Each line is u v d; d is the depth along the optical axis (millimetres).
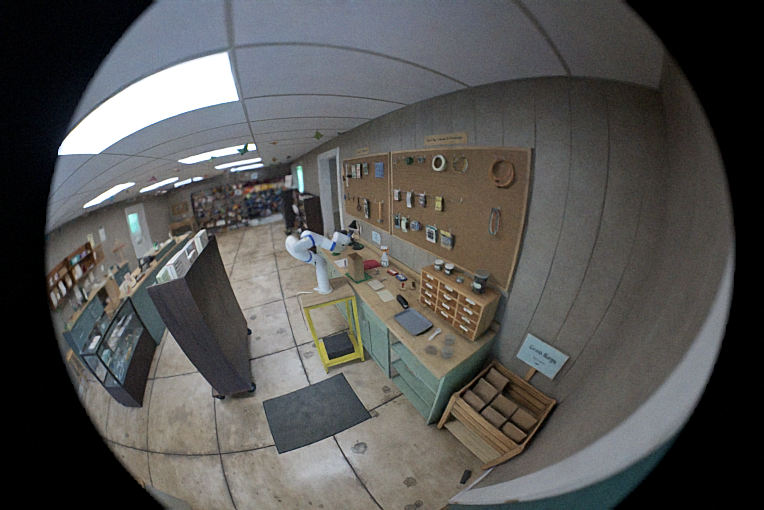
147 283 1702
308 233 1373
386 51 598
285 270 3925
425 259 1754
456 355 1066
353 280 1878
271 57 495
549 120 660
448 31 423
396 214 1885
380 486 804
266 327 2389
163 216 4843
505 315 1158
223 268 1847
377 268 2099
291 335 2306
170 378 1198
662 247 293
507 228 1023
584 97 460
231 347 1364
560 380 813
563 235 772
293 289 3291
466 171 1165
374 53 608
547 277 885
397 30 442
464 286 1218
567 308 793
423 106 1308
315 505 578
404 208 1799
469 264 1320
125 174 915
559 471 180
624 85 251
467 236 1284
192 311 962
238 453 815
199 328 1012
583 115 507
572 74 431
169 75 254
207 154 1985
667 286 205
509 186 949
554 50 334
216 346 1114
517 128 819
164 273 887
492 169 1006
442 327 1295
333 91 1031
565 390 771
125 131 328
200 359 1043
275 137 2186
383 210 2114
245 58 432
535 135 755
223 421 1053
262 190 7516
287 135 2214
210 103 677
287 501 549
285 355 1997
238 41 312
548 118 660
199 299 1052
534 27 263
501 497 272
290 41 425
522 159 839
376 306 1528
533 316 983
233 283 3370
